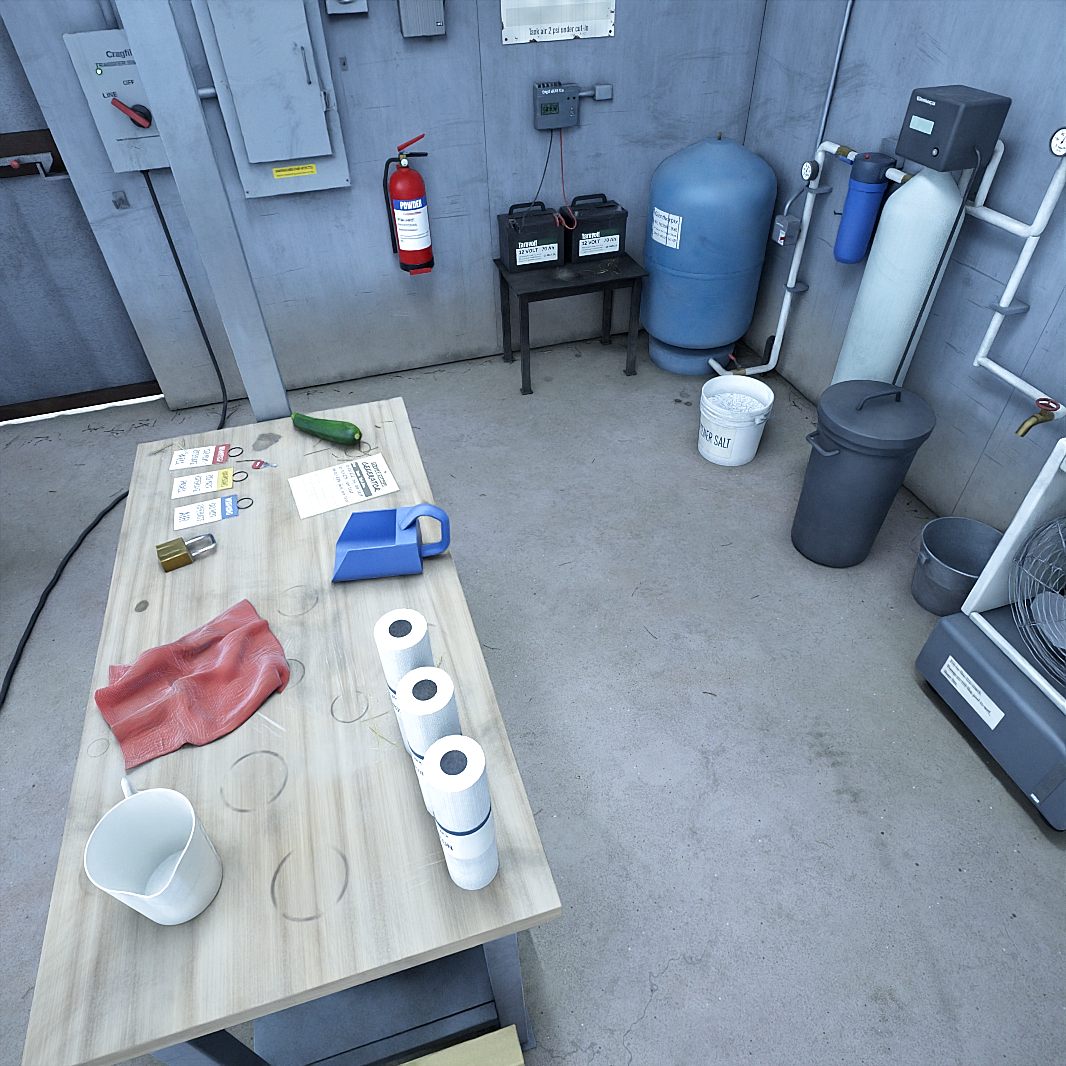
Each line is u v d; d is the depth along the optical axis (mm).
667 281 3073
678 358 3327
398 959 798
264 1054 1258
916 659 1982
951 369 2374
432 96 2737
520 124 2895
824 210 2803
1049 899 1612
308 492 1424
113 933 825
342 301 3157
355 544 1294
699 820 1777
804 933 1578
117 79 2336
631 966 1540
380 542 1297
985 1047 1410
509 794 941
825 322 2946
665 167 2910
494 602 2340
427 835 903
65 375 3181
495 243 3188
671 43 2859
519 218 3033
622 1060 1415
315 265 3022
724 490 2734
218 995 775
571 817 1792
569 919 1614
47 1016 763
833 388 2205
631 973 1530
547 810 1808
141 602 1215
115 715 1045
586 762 1904
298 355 3260
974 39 2032
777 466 2836
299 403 3288
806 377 3151
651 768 1886
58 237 2826
